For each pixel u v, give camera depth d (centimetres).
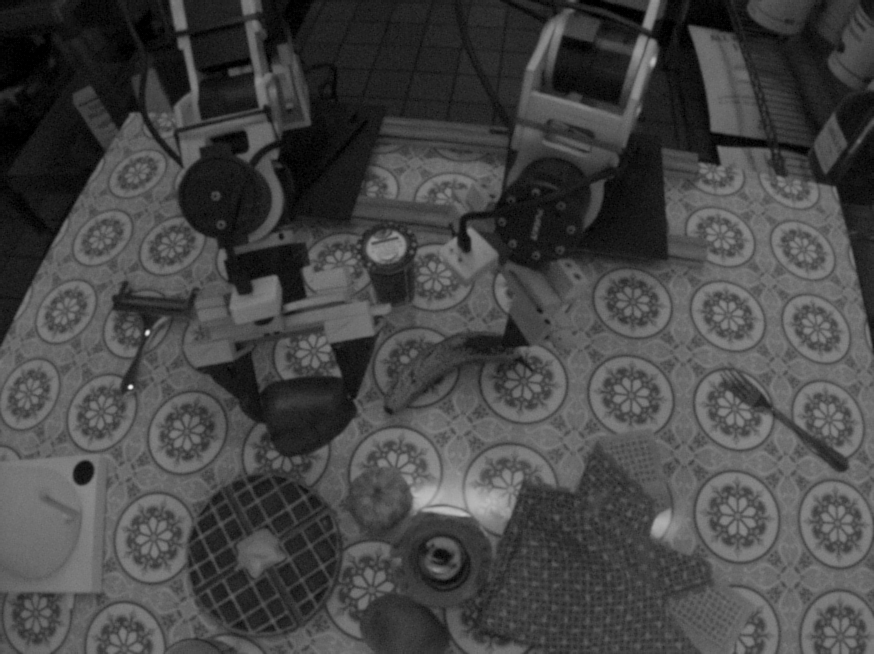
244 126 41.9
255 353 68.4
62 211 173.0
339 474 61.3
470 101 191.1
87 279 74.3
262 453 62.5
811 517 57.4
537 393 65.5
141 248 76.6
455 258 44.3
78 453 62.2
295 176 76.0
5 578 52.3
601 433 63.0
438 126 82.4
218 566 55.0
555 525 53.9
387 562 56.8
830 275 72.6
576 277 48.3
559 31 36.4
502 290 72.1
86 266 75.4
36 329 70.6
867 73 109.3
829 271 73.0
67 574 53.0
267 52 60.3
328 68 202.0
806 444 61.5
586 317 70.1
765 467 60.5
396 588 55.5
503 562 56.0
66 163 148.6
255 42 43.6
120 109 111.7
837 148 91.5
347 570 56.4
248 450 62.6
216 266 74.7
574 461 61.6
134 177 83.4
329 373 67.1
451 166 82.3
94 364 67.9
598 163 37.8
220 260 75.2
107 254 76.3
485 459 61.9
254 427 63.9
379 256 61.7
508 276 49.9
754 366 66.5
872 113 72.6
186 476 61.1
